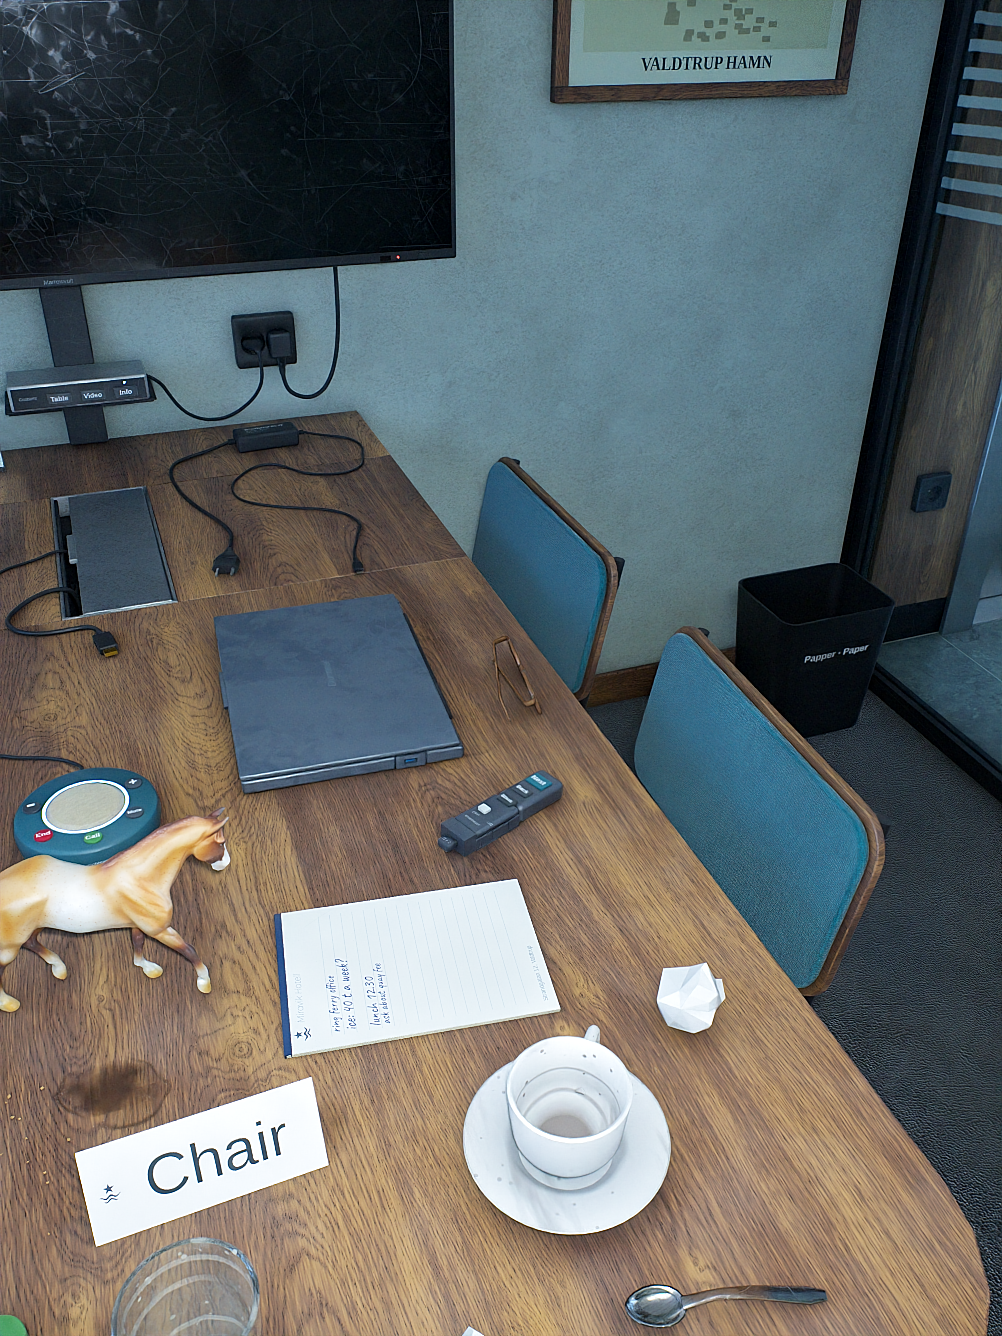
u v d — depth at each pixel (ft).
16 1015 2.861
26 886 2.669
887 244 7.299
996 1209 5.059
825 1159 2.550
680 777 4.110
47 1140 2.565
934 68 6.856
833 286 7.314
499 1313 2.254
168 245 5.602
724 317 7.145
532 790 3.538
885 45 6.616
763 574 8.341
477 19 5.772
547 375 6.913
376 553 5.048
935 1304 2.280
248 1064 2.745
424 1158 2.539
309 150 5.611
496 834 3.434
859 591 7.993
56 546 5.060
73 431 5.992
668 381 7.235
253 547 5.083
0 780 3.657
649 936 3.117
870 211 7.134
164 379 6.120
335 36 5.400
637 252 6.718
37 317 5.744
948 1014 5.983
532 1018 2.874
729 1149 2.568
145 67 5.190
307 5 5.294
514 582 5.308
